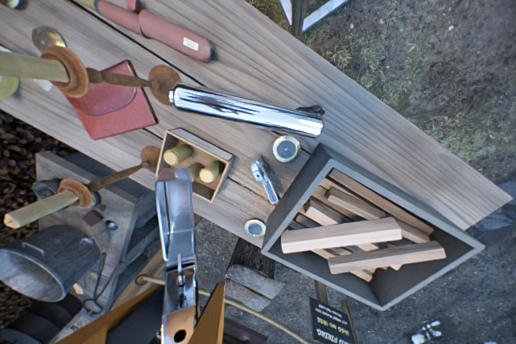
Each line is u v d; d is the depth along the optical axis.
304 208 0.269
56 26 0.257
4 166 0.876
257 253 1.138
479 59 0.883
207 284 1.914
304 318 1.972
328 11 0.769
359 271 0.325
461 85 0.935
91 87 0.279
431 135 1.051
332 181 0.262
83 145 0.337
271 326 2.103
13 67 0.119
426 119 1.019
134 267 1.692
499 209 1.193
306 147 0.289
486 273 1.428
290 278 1.721
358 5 0.851
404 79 0.952
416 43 0.885
